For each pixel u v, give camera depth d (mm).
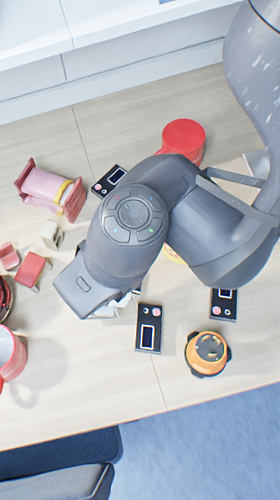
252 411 1373
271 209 470
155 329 813
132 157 1029
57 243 946
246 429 1352
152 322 820
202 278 553
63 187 927
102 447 1009
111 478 775
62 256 941
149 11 585
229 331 812
